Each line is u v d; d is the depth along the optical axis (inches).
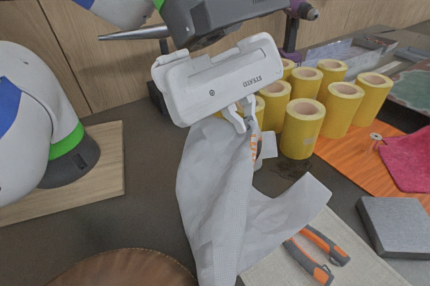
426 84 26.43
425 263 14.03
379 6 46.29
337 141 22.18
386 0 46.42
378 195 17.55
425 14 59.39
